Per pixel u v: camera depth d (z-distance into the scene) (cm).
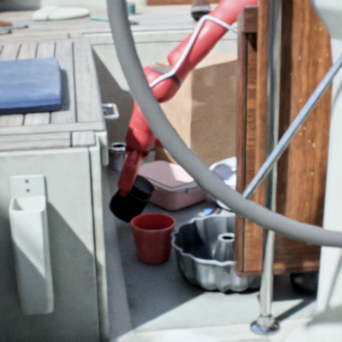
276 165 145.8
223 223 189.8
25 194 140.7
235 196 115.4
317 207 152.4
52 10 286.6
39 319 150.4
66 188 141.9
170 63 188.9
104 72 257.6
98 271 149.0
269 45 138.0
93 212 144.7
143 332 158.2
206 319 162.6
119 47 105.5
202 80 231.5
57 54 219.0
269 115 142.3
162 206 219.3
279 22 136.3
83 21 274.9
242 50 143.8
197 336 156.5
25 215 134.5
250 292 173.3
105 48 254.9
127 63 106.2
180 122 237.0
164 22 269.1
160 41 256.5
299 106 144.7
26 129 149.7
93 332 152.9
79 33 251.1
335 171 134.0
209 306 167.7
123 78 259.1
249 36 143.0
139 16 283.3
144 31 255.8
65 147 140.5
